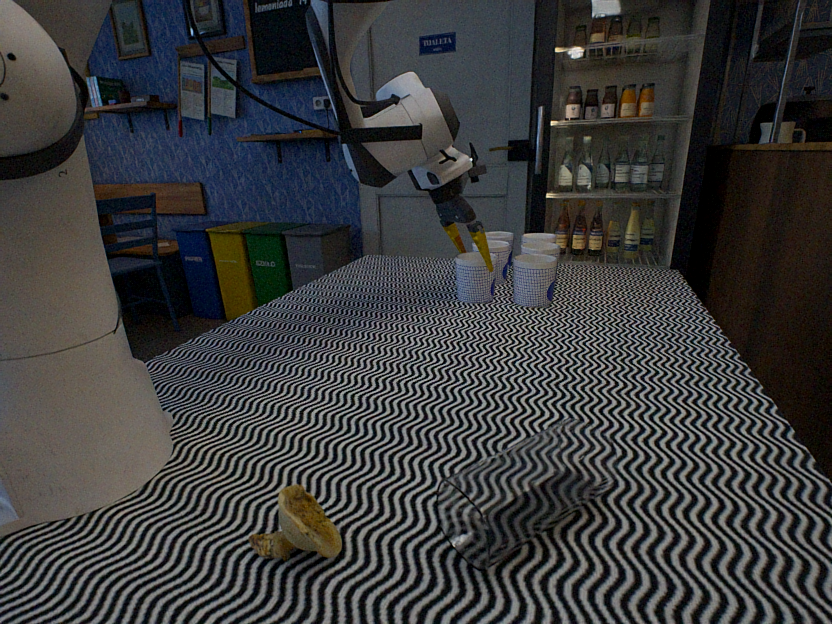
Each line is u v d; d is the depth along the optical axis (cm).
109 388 39.1
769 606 28.6
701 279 189.1
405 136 66.1
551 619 28.4
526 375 59.8
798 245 102.3
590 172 193.9
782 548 32.7
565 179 197.5
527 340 70.8
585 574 31.4
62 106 28.2
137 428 41.7
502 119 233.7
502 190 243.8
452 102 240.0
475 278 86.6
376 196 271.9
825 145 93.0
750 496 37.7
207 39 285.4
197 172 321.7
